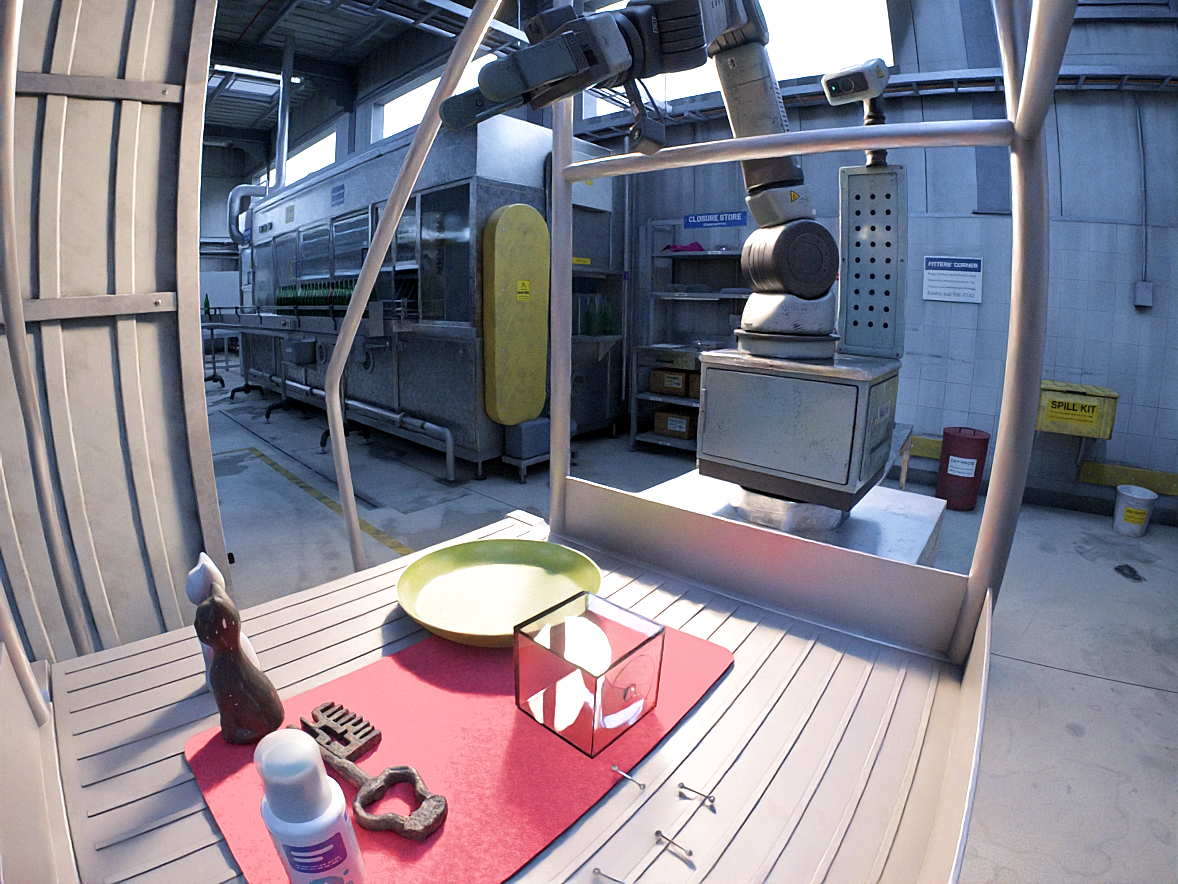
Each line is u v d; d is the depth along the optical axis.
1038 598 1.909
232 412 5.959
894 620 0.434
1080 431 2.449
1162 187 2.169
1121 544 2.216
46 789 0.218
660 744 0.339
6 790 0.158
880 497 0.822
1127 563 2.005
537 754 0.327
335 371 1.120
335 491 3.583
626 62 0.388
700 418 0.806
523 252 3.712
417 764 0.311
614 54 0.381
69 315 0.814
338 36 7.386
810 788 0.280
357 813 0.253
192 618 1.047
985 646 0.291
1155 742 0.929
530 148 3.821
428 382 4.083
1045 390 2.594
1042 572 2.123
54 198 0.765
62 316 0.804
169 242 0.960
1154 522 2.368
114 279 0.881
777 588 0.517
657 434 4.700
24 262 0.745
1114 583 1.862
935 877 0.163
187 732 0.308
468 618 0.488
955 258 3.265
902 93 3.288
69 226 0.801
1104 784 0.881
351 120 8.673
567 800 0.286
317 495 3.488
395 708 0.366
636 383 4.610
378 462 4.278
